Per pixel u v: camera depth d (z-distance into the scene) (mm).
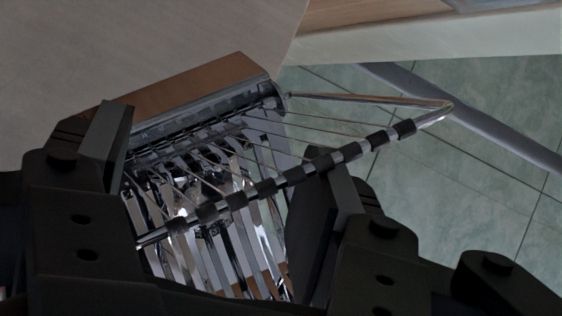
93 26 583
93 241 96
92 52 584
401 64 1591
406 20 737
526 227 1735
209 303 102
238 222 295
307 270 149
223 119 265
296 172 156
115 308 79
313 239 150
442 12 686
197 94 269
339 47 921
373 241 130
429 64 1613
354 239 129
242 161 278
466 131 1658
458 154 1655
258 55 631
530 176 1727
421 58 824
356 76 1557
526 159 1719
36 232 95
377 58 898
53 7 572
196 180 276
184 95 271
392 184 1604
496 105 1680
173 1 603
